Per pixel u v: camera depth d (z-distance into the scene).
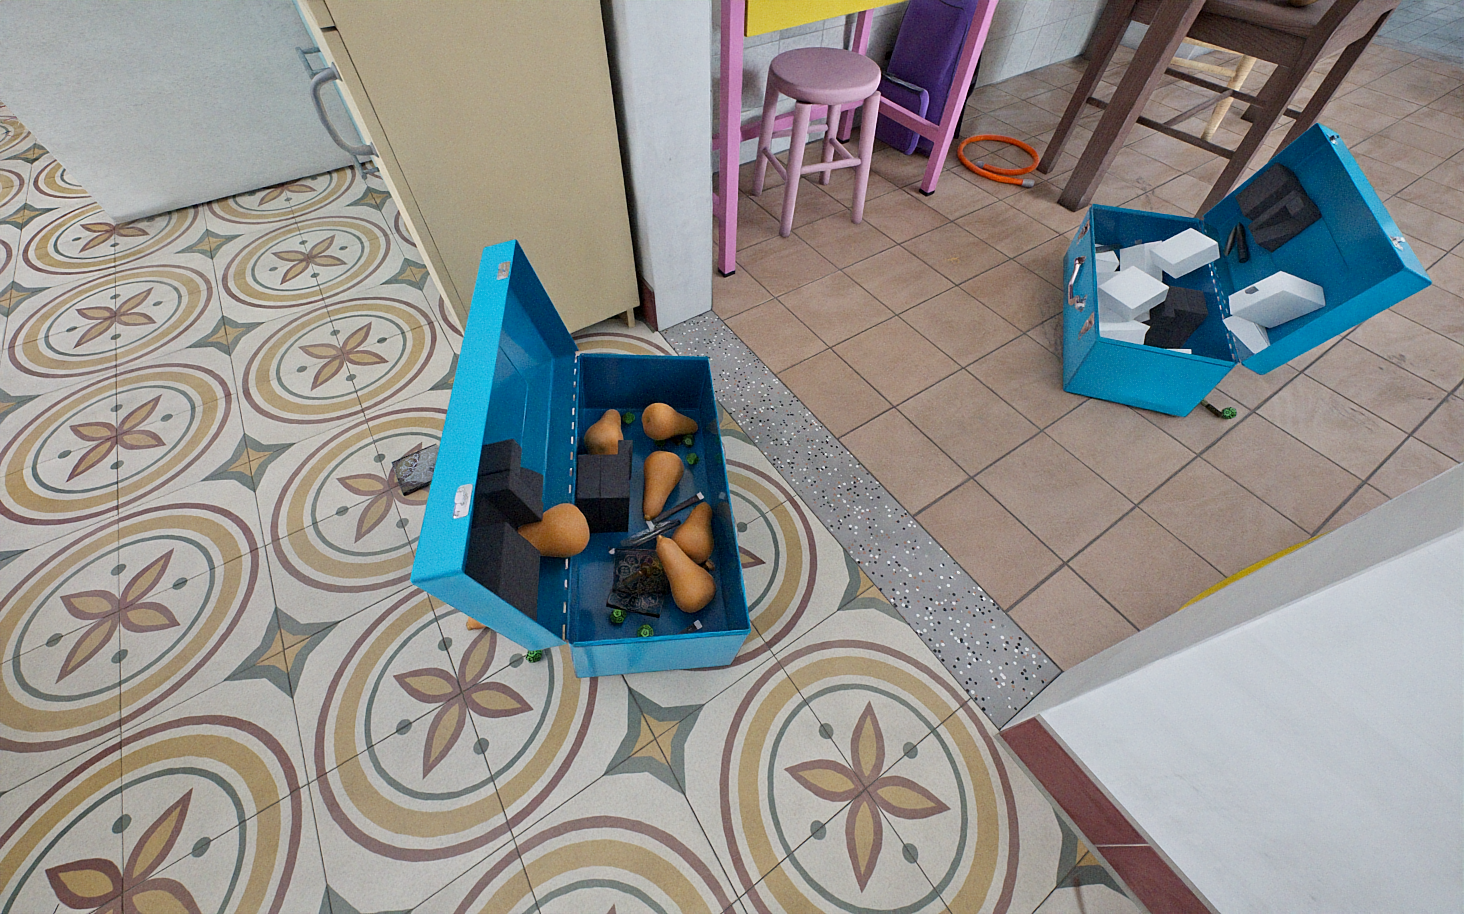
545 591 0.689
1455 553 0.295
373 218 1.472
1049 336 1.227
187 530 0.920
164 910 0.634
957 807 0.702
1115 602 0.865
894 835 0.683
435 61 0.706
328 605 0.847
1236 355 0.975
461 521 0.495
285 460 1.006
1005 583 0.881
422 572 0.472
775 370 1.155
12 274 1.315
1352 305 0.833
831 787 0.713
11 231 1.419
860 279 1.340
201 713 0.756
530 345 0.851
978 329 1.239
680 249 1.097
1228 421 1.086
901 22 1.555
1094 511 0.962
